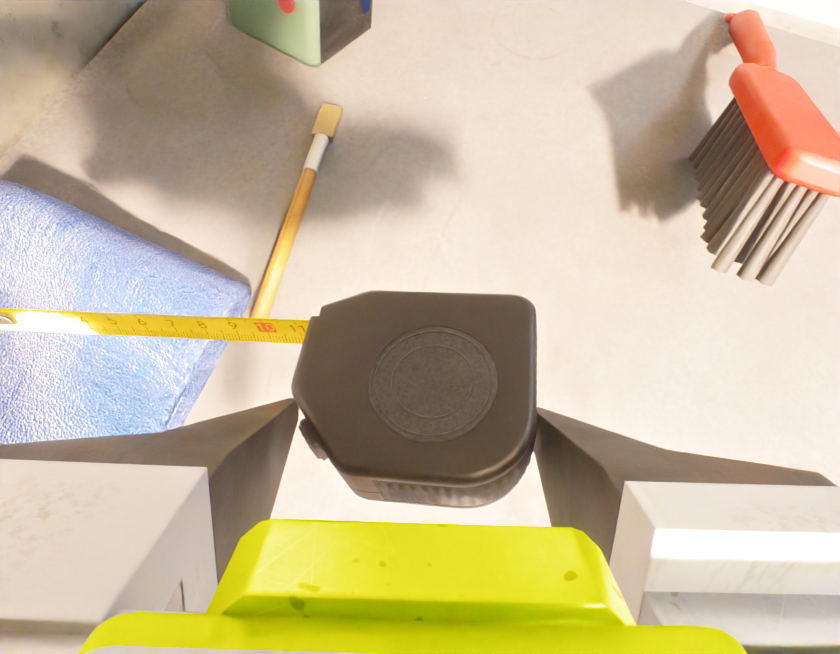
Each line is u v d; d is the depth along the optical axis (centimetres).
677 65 38.9
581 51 38.9
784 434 27.7
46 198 27.2
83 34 35.3
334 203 32.0
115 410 24.0
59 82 34.8
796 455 27.2
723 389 28.5
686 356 29.2
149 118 33.9
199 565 7.5
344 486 25.3
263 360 27.7
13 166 31.8
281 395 27.0
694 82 38.2
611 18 40.6
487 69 37.5
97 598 5.3
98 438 9.1
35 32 32.1
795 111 25.0
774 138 22.5
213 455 8.5
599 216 32.8
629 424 27.4
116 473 7.4
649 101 37.2
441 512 25.1
